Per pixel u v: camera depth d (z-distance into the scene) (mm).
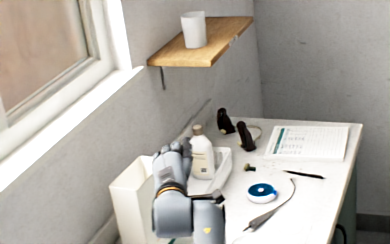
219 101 2328
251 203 1692
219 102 2329
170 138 1932
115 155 1613
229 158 1823
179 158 1220
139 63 1710
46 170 1330
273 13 2653
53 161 1353
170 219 1065
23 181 1216
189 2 2012
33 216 1292
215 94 2284
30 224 1282
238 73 2521
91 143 1499
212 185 1683
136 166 1516
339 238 1827
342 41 2589
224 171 1784
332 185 1716
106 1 1601
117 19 1613
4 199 1199
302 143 1936
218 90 2312
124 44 1641
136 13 1676
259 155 1932
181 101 1996
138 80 1711
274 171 1831
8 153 1287
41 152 1278
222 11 2308
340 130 1981
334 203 1634
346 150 1886
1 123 1261
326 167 1810
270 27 2688
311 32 2626
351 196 2021
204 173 1820
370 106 2674
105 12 1617
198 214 1068
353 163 1862
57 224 1378
